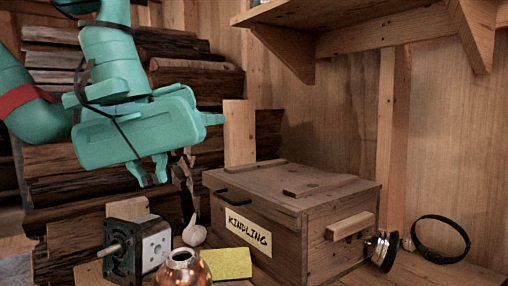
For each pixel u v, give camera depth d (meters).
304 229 0.472
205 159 0.859
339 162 0.955
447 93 0.680
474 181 0.652
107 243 0.546
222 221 0.694
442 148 0.700
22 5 3.628
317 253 0.498
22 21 3.739
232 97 1.160
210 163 0.891
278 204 0.485
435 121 0.707
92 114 0.493
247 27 0.771
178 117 0.407
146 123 0.420
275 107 1.195
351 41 0.752
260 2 0.680
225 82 1.130
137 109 0.510
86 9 0.412
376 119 0.834
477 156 0.644
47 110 0.468
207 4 1.581
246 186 0.587
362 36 0.725
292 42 0.796
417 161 0.751
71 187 0.785
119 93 0.365
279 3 0.595
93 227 0.691
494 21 0.506
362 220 0.530
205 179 0.706
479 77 0.627
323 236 0.503
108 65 0.394
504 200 0.612
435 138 0.711
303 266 0.480
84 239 0.675
